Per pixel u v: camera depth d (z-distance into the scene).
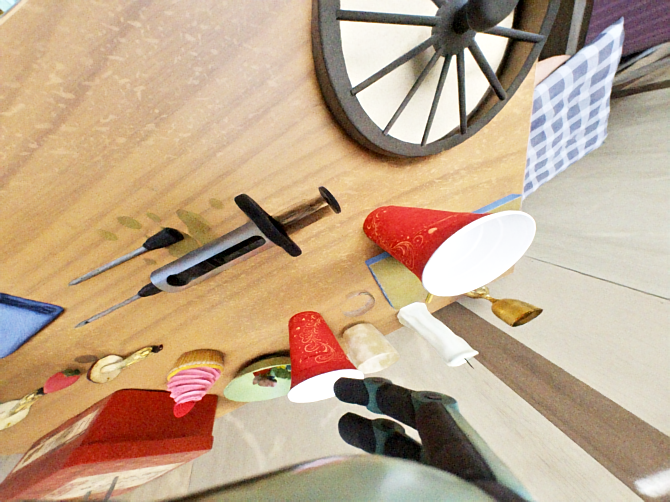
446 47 0.107
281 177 0.155
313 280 0.238
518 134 0.186
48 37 0.091
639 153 0.455
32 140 0.109
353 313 0.299
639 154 0.453
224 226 0.168
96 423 0.234
